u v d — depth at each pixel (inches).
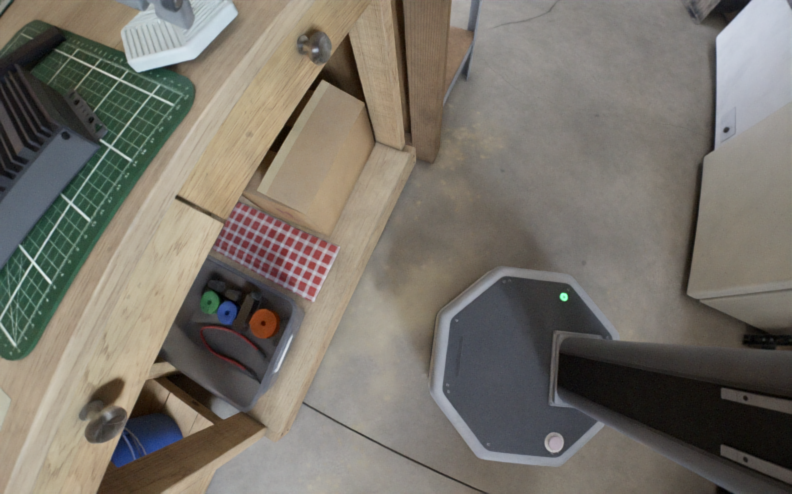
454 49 38.89
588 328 26.94
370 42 21.77
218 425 24.98
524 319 27.67
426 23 22.31
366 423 35.37
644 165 41.60
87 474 8.54
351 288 34.51
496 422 25.46
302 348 30.70
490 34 50.33
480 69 48.19
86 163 7.07
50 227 6.62
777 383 7.98
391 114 29.88
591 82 46.21
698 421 10.81
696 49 47.17
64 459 7.58
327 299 31.89
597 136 43.40
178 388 34.63
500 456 24.67
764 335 31.02
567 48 48.50
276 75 10.92
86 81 8.05
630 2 51.20
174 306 10.50
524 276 28.76
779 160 26.36
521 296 28.26
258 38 7.89
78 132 6.50
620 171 41.61
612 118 44.10
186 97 7.31
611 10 50.74
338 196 31.69
